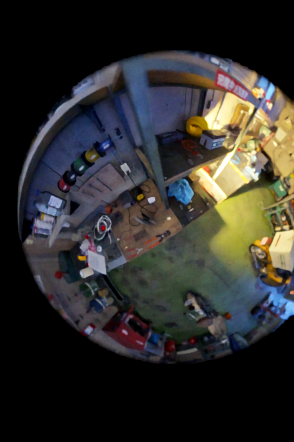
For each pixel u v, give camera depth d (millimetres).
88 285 580
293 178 858
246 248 1280
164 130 415
